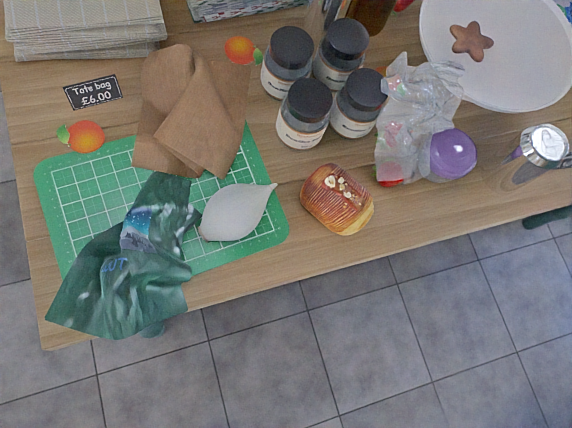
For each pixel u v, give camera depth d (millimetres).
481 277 1564
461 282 1547
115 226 611
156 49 724
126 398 1284
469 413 1421
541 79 732
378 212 716
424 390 1420
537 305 1566
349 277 1489
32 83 690
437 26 731
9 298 1313
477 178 764
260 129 727
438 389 1428
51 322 596
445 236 724
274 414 1331
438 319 1495
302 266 671
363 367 1411
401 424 1379
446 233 724
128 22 667
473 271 1566
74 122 682
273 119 736
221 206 605
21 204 635
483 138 796
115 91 691
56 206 638
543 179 784
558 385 1493
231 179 691
